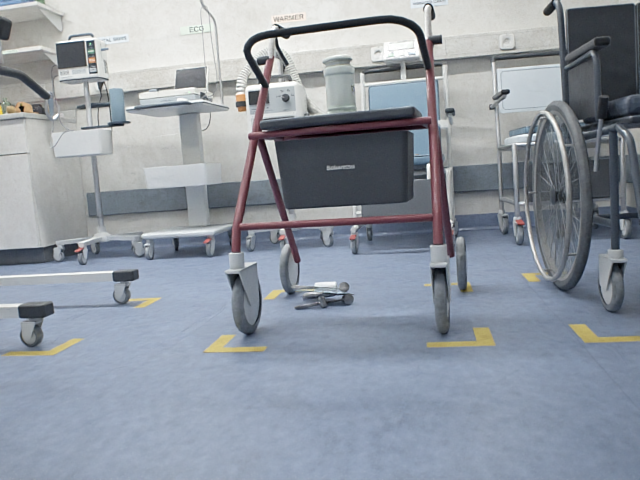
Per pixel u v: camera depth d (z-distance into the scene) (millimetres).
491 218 3702
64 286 2729
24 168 3546
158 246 4058
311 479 862
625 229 2895
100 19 3940
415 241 3406
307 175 1708
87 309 2178
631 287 1895
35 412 1196
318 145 1685
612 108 1624
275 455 944
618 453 865
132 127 3996
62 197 3860
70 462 966
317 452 944
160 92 3412
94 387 1324
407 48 3474
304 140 1691
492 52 3526
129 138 4009
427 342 1479
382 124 1614
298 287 2003
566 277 1851
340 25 1533
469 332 1540
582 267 1724
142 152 4007
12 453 1012
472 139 3665
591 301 1758
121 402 1221
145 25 3897
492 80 3422
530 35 3481
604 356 1281
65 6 3967
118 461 959
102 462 959
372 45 3629
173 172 3395
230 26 3811
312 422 1059
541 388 1133
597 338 1406
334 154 1679
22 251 3693
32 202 3565
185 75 3611
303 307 1933
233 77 3786
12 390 1339
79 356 1576
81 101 4030
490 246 3003
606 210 3590
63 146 3446
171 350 1574
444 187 1824
